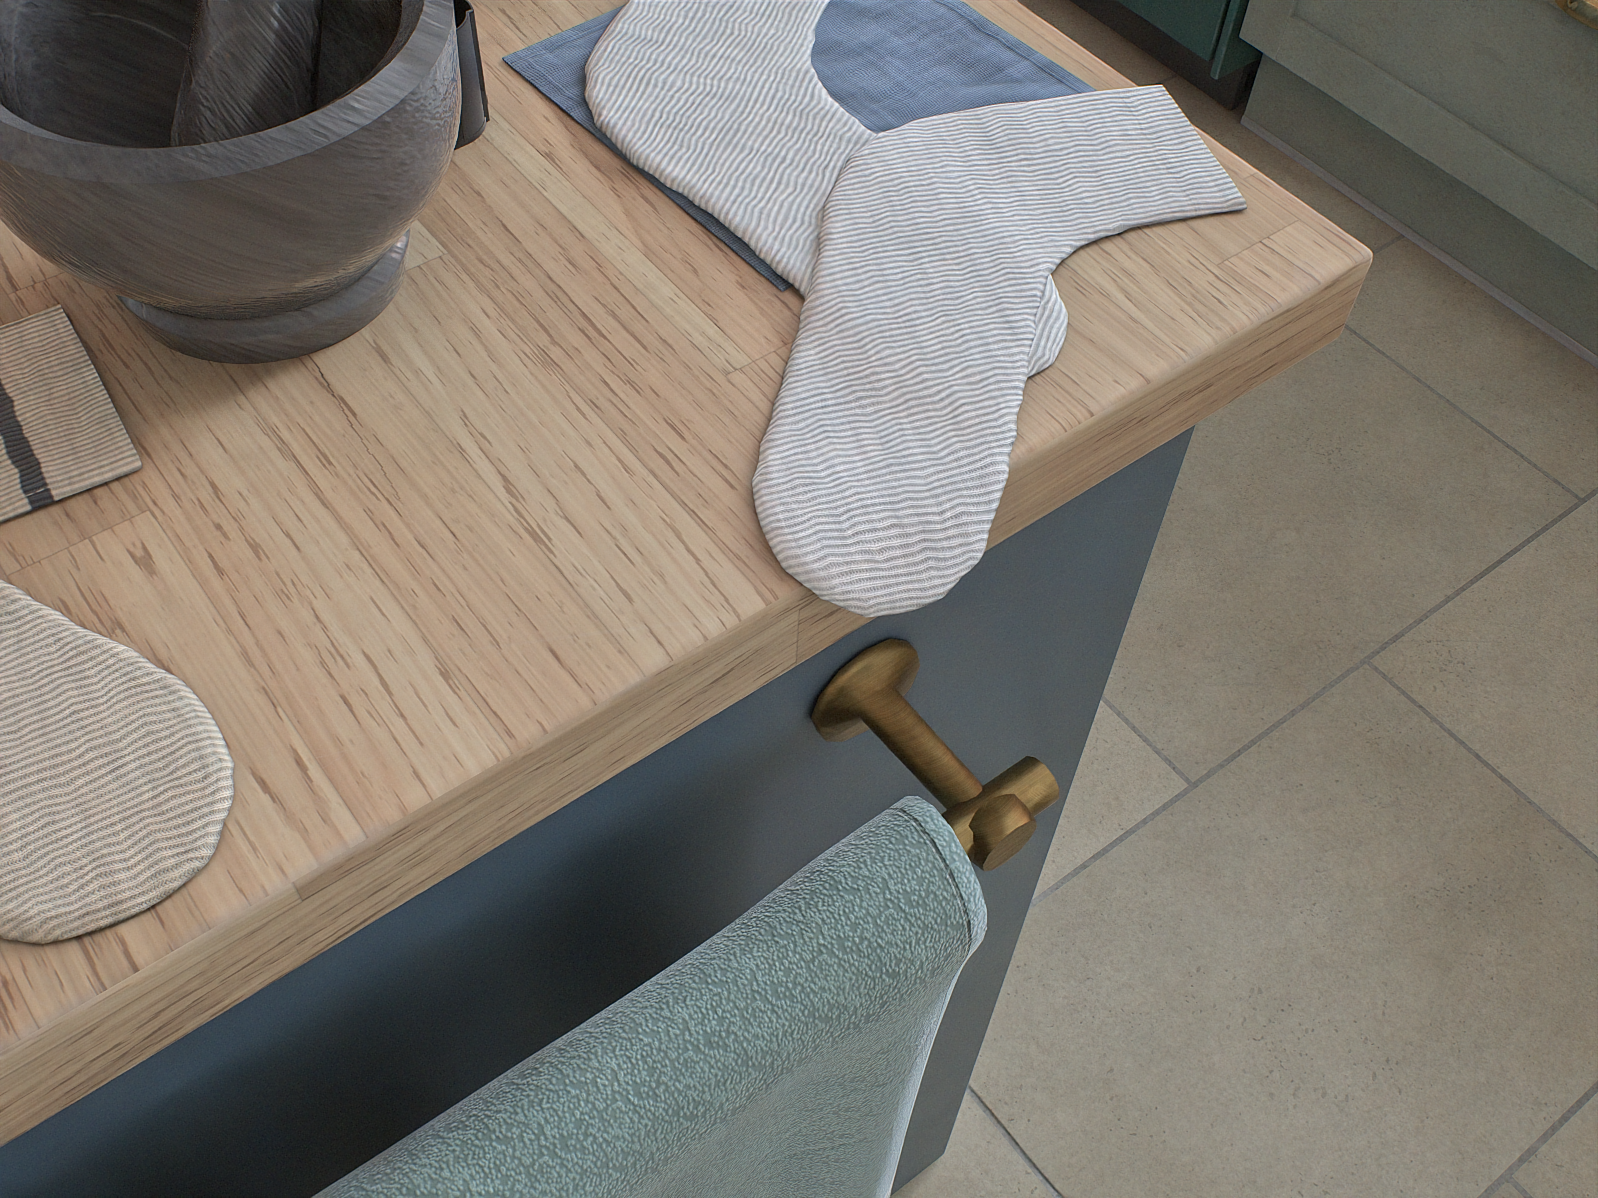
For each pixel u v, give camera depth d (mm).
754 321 484
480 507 435
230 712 392
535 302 486
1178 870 1393
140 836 366
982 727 640
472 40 512
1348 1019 1314
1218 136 2041
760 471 443
